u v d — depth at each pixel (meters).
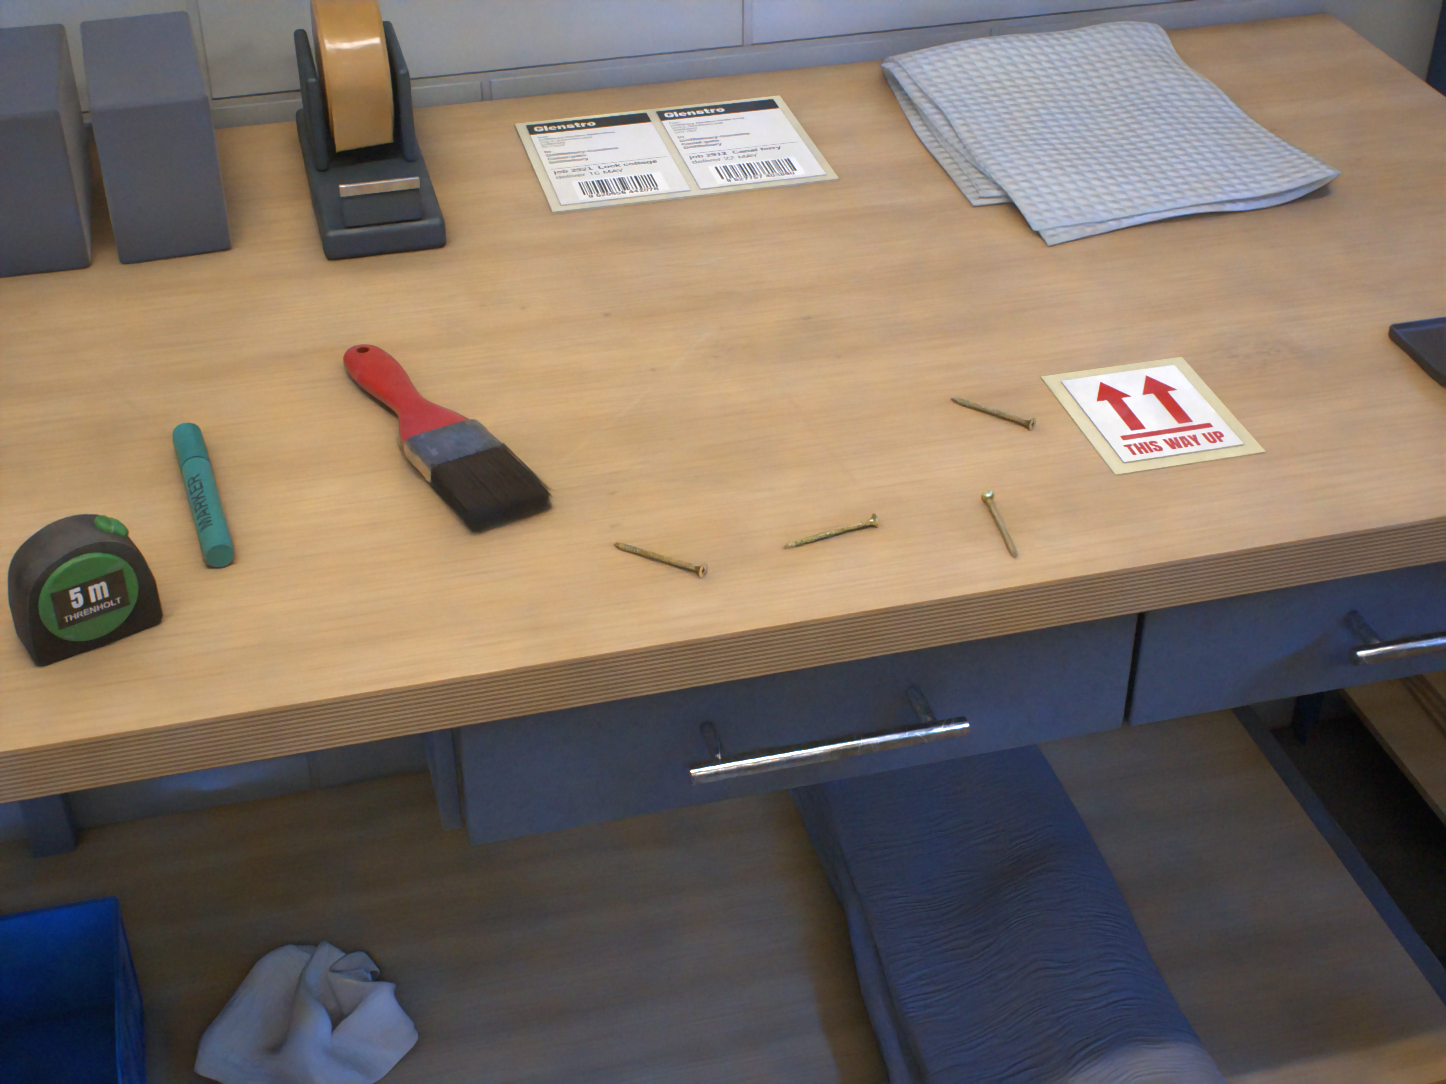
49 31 1.495
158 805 2.023
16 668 1.078
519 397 1.303
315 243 1.479
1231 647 1.268
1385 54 1.769
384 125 1.514
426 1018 1.767
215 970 1.813
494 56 1.673
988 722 1.251
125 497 1.210
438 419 1.250
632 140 1.618
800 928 1.854
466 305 1.402
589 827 1.963
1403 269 1.444
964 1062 1.653
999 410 1.289
